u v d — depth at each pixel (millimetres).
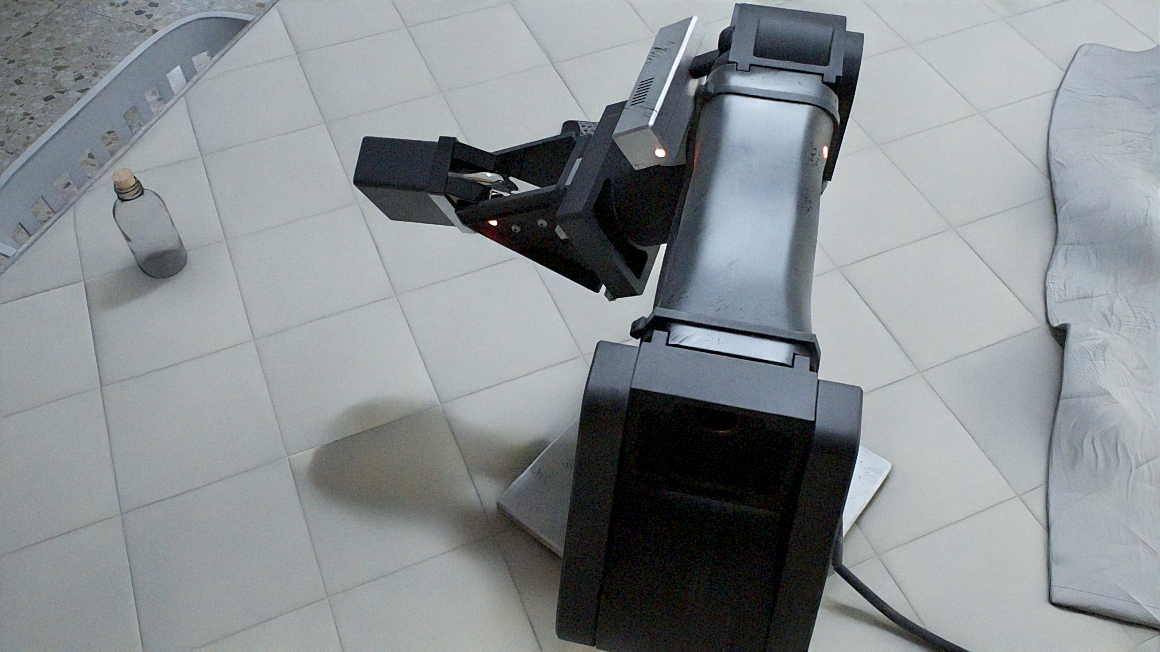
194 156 922
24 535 685
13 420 743
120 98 1510
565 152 618
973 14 1059
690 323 333
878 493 705
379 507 698
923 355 780
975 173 908
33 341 789
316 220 871
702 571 337
